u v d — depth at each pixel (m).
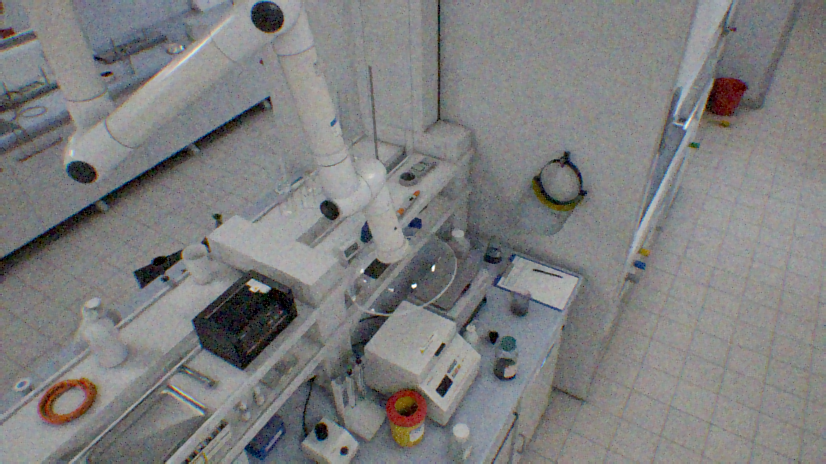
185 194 4.626
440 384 2.021
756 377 3.226
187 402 1.616
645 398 3.139
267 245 1.960
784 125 5.234
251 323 1.715
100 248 4.155
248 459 1.895
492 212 2.720
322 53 2.723
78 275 3.950
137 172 4.543
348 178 1.422
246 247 1.955
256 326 1.721
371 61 2.411
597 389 3.187
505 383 2.184
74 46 1.181
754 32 5.145
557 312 2.444
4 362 3.409
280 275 1.878
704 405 3.100
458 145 2.441
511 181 2.558
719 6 2.436
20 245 3.941
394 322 2.127
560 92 2.198
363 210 1.572
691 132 3.483
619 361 3.325
